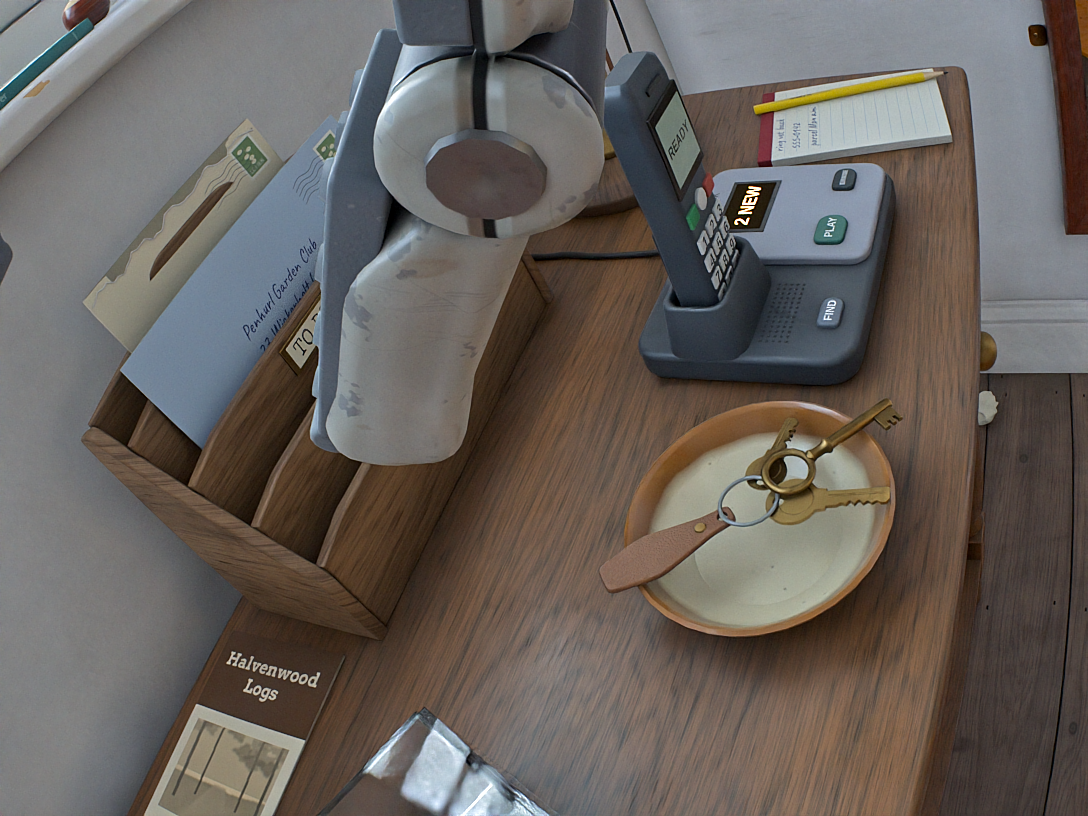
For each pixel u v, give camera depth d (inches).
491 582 17.71
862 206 18.90
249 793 16.21
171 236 17.71
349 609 17.03
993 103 38.86
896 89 23.13
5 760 15.36
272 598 18.70
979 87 38.58
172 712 19.60
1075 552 41.10
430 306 2.15
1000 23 35.20
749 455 16.45
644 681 14.62
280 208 19.18
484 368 21.08
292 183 19.49
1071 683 36.37
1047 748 34.80
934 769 31.96
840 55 41.06
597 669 15.21
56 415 17.28
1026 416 48.67
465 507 19.54
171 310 16.79
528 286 22.70
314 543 17.61
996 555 43.75
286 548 16.48
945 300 17.33
